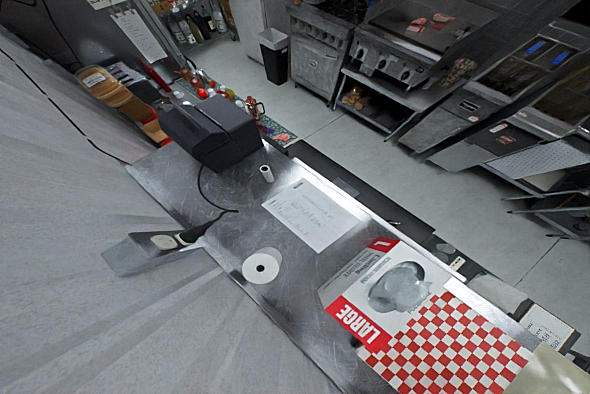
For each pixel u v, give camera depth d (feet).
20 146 0.728
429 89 4.762
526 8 3.517
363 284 0.828
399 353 0.894
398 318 0.781
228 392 0.493
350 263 1.055
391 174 6.116
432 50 3.833
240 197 1.243
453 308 0.951
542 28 3.232
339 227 1.155
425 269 0.842
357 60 5.196
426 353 0.892
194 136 0.913
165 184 1.291
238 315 0.810
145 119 2.619
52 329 0.362
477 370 0.865
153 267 0.642
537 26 3.595
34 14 2.181
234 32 8.863
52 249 0.484
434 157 5.450
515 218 5.518
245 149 1.230
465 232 5.421
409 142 5.663
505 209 5.617
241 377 0.563
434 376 0.862
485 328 0.919
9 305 0.343
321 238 1.136
